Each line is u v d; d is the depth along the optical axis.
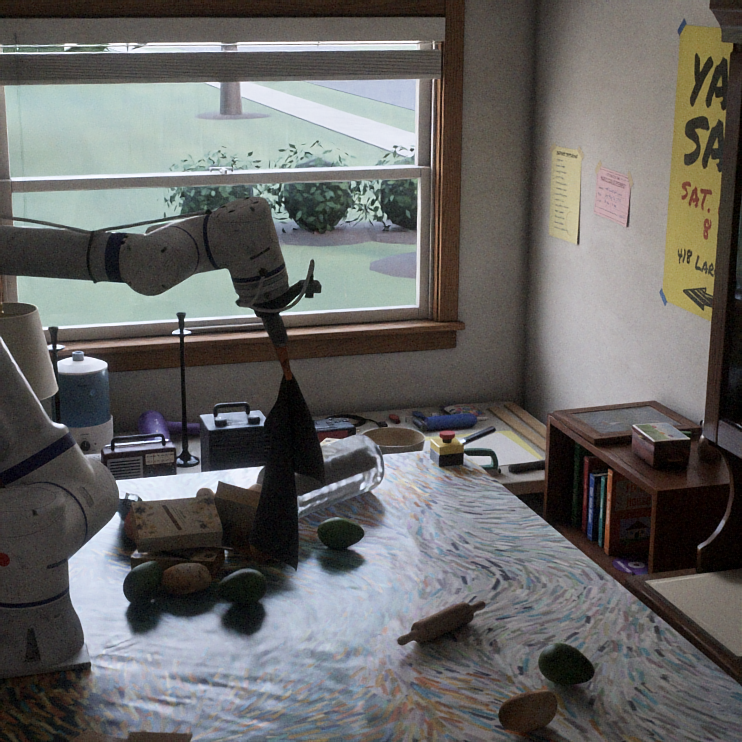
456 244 4.524
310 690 2.451
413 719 2.355
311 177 4.398
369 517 3.250
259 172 4.351
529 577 2.923
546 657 2.461
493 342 4.666
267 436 3.776
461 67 4.380
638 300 3.893
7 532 2.450
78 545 2.605
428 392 4.646
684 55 3.558
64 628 2.536
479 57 4.404
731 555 3.030
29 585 2.481
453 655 2.581
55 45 4.049
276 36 4.166
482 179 4.510
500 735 2.306
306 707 2.393
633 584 2.975
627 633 2.671
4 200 4.156
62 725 2.332
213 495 3.126
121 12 4.056
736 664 2.617
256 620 2.721
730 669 2.608
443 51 4.359
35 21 3.968
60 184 4.190
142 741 2.254
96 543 3.094
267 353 4.441
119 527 3.185
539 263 4.538
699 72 3.492
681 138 3.600
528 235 4.603
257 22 4.140
